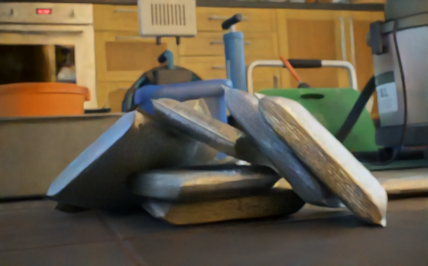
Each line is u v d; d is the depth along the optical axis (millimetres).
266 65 1717
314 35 3123
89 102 2724
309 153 339
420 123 1117
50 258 285
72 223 438
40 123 815
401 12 1179
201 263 251
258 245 289
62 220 465
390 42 1167
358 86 3190
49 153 821
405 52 1137
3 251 321
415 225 326
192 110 399
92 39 2744
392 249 258
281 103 347
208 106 1405
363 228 326
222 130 378
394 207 422
